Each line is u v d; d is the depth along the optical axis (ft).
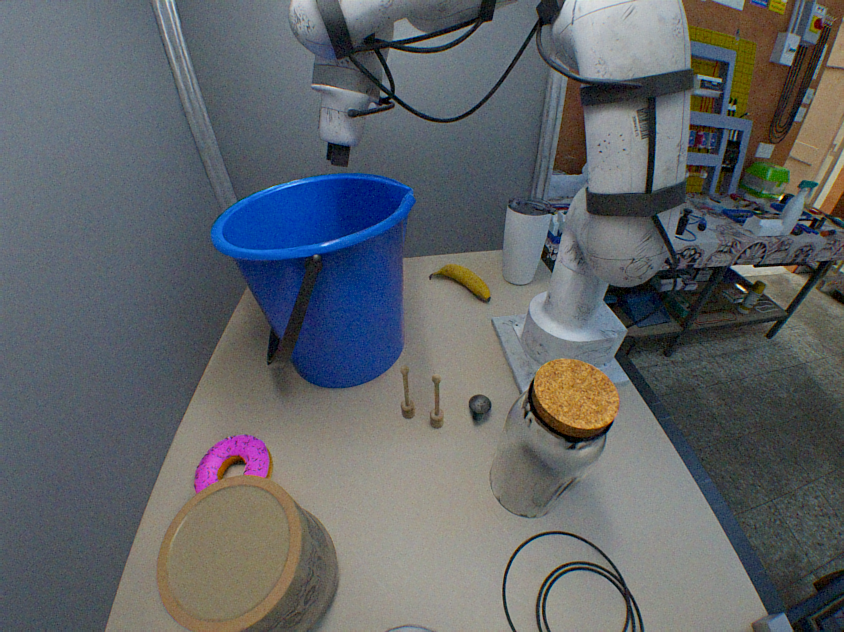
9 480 0.620
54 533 0.714
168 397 1.412
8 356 0.684
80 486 0.855
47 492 0.730
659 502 1.078
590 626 0.807
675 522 1.010
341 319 1.294
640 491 1.124
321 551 0.860
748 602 0.746
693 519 1.004
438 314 2.043
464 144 2.057
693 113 3.933
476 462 1.291
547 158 2.086
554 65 0.715
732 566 0.847
